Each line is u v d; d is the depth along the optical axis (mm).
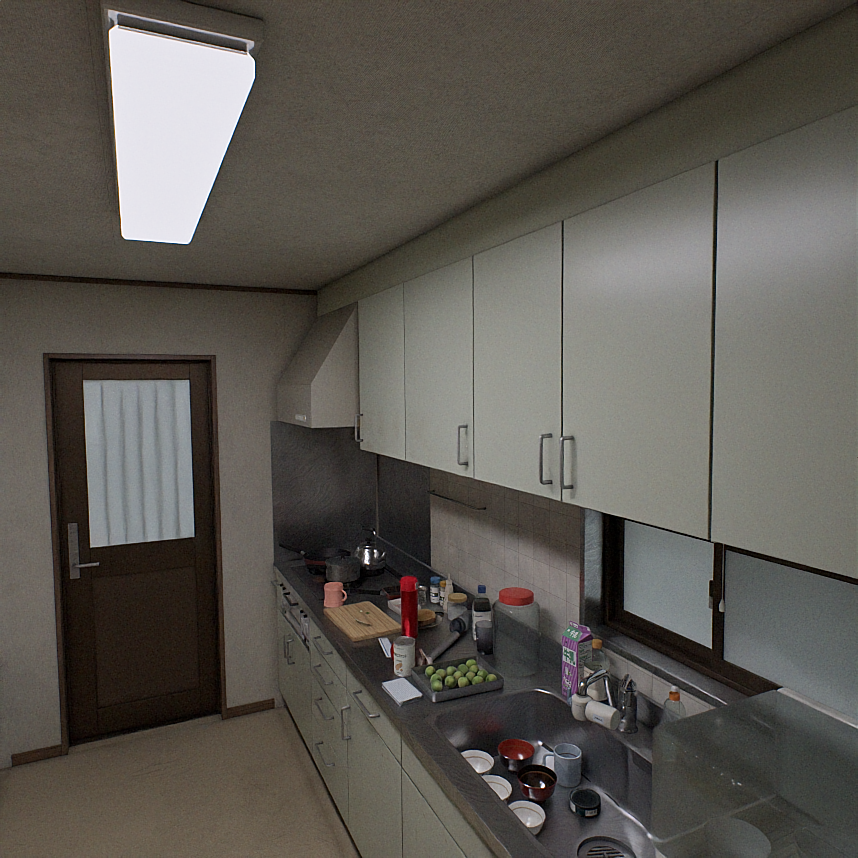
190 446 3488
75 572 3266
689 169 1204
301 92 1188
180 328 3321
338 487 3733
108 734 3372
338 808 2597
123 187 1484
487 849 1462
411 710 1942
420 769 1804
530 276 1674
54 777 3010
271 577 3597
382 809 2109
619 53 1059
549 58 1073
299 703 3180
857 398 930
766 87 1054
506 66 1099
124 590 3381
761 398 1072
